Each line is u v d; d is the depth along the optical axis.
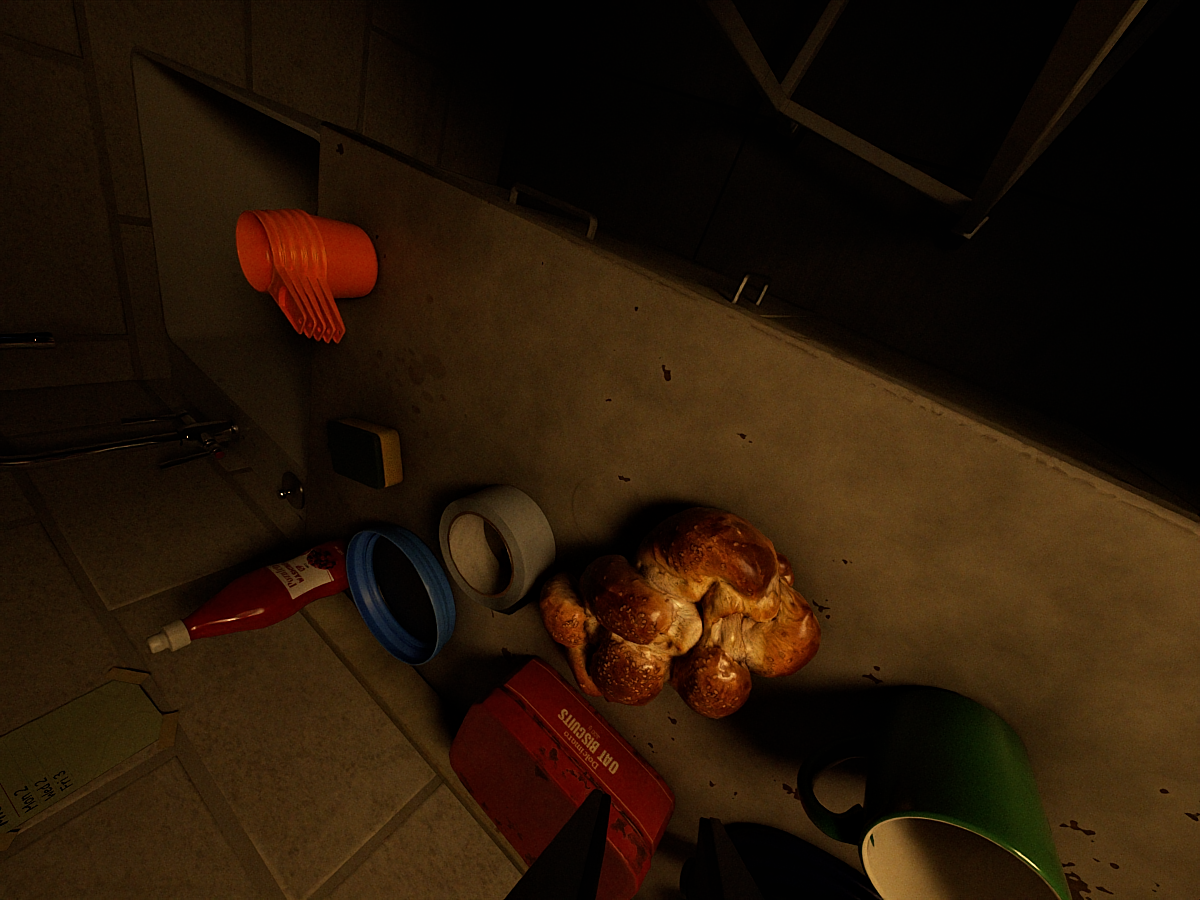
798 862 0.364
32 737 0.480
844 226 0.981
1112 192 0.770
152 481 0.794
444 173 0.420
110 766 0.482
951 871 0.251
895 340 0.984
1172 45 0.702
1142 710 0.234
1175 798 0.236
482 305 0.406
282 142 0.921
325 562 0.608
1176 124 0.718
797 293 1.062
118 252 0.866
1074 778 0.257
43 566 0.624
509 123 1.356
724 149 1.068
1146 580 0.221
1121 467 0.506
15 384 0.853
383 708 0.595
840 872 0.343
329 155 0.467
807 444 0.289
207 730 0.537
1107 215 0.780
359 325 0.513
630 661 0.327
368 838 0.506
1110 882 0.260
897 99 0.885
